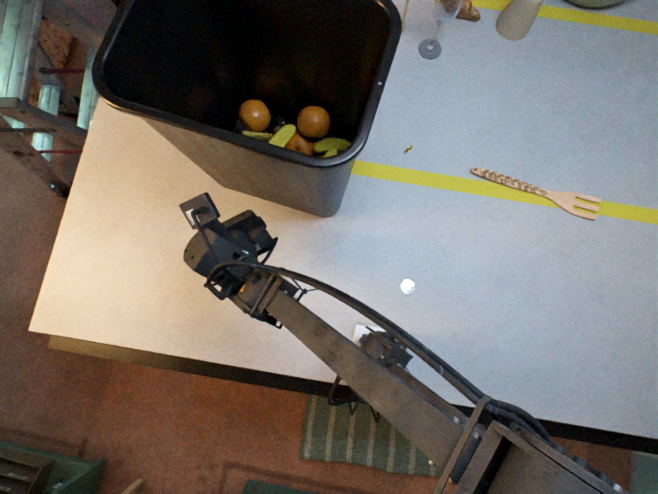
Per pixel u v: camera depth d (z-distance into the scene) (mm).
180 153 842
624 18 904
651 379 755
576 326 773
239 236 604
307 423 1585
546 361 761
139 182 829
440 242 805
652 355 763
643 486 1549
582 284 789
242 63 688
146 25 498
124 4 462
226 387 1621
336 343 364
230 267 512
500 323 774
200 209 500
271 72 686
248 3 540
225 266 465
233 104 804
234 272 526
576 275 792
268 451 1575
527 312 778
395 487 1550
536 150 843
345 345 356
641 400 747
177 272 793
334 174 502
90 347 769
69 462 1510
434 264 796
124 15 461
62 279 791
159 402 1610
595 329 772
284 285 478
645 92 869
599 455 1572
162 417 1599
